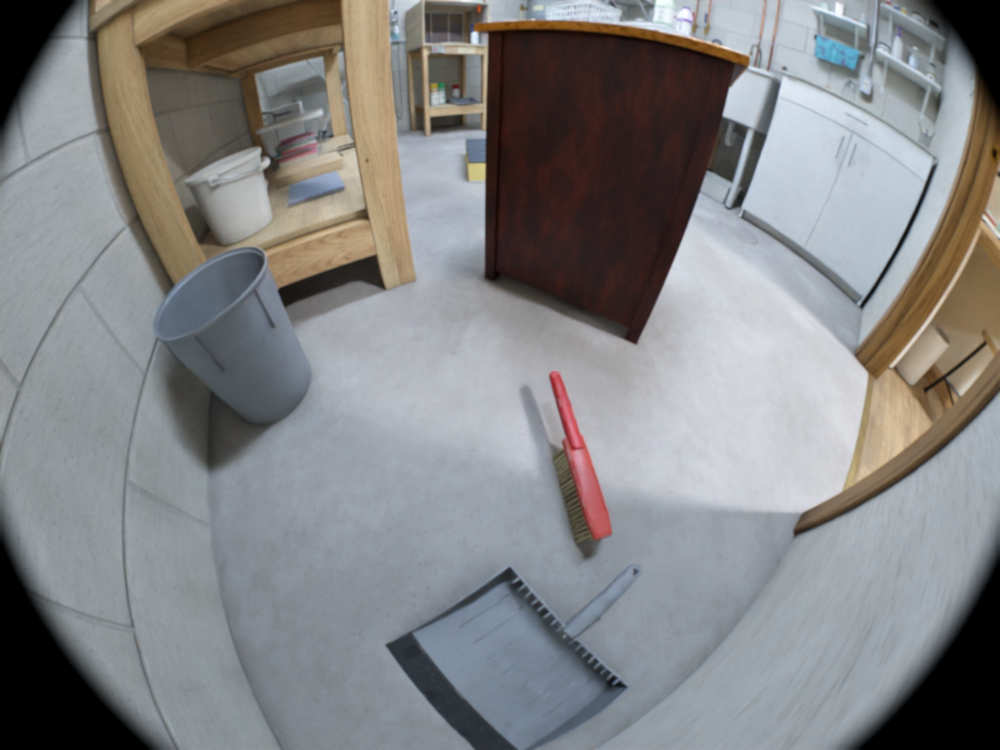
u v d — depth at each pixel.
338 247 0.639
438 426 0.526
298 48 0.756
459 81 2.475
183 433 0.364
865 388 0.579
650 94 0.368
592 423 0.540
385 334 0.674
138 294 0.312
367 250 0.686
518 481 0.463
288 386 0.491
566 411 0.477
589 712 0.195
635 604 0.321
